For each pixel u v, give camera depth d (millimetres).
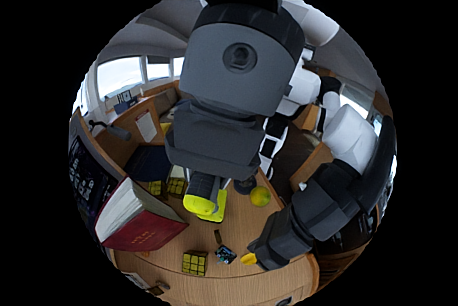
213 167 97
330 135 75
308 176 849
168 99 1627
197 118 65
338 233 323
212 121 62
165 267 110
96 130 191
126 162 333
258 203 262
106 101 432
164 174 327
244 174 103
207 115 61
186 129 73
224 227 240
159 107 1351
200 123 69
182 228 202
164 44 891
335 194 56
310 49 175
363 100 1135
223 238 215
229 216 267
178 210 257
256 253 84
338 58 513
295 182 1047
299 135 2288
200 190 119
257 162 108
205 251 180
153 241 116
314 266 98
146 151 398
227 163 94
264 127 617
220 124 65
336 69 914
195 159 90
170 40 809
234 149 86
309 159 844
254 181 347
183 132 75
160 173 327
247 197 320
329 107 230
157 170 334
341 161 69
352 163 54
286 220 102
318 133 2358
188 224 221
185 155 87
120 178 201
